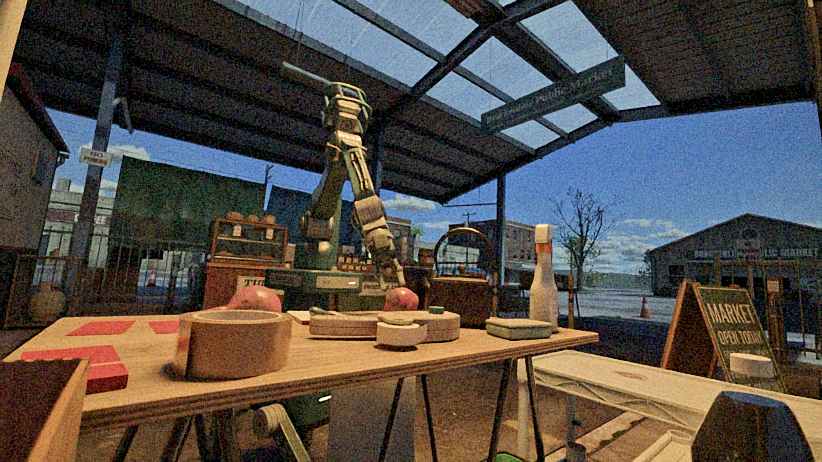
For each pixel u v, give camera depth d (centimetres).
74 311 424.2
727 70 639.4
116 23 531.8
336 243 145.0
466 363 43.1
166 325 50.5
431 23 610.5
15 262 372.4
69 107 723.6
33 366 18.2
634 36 591.6
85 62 635.0
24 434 17.8
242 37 607.6
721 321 200.6
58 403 13.0
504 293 947.8
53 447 11.2
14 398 17.7
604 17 558.4
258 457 144.7
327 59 671.3
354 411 84.8
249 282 377.5
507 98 812.1
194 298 490.3
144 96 719.6
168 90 718.8
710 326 195.8
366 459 85.0
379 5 568.1
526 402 119.5
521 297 942.0
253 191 680.3
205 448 56.1
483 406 218.1
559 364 125.4
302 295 119.4
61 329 44.0
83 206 499.4
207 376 28.1
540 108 500.5
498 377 286.0
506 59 706.2
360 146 97.6
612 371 118.6
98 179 512.1
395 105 822.3
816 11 177.1
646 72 695.3
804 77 584.3
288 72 480.3
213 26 582.3
